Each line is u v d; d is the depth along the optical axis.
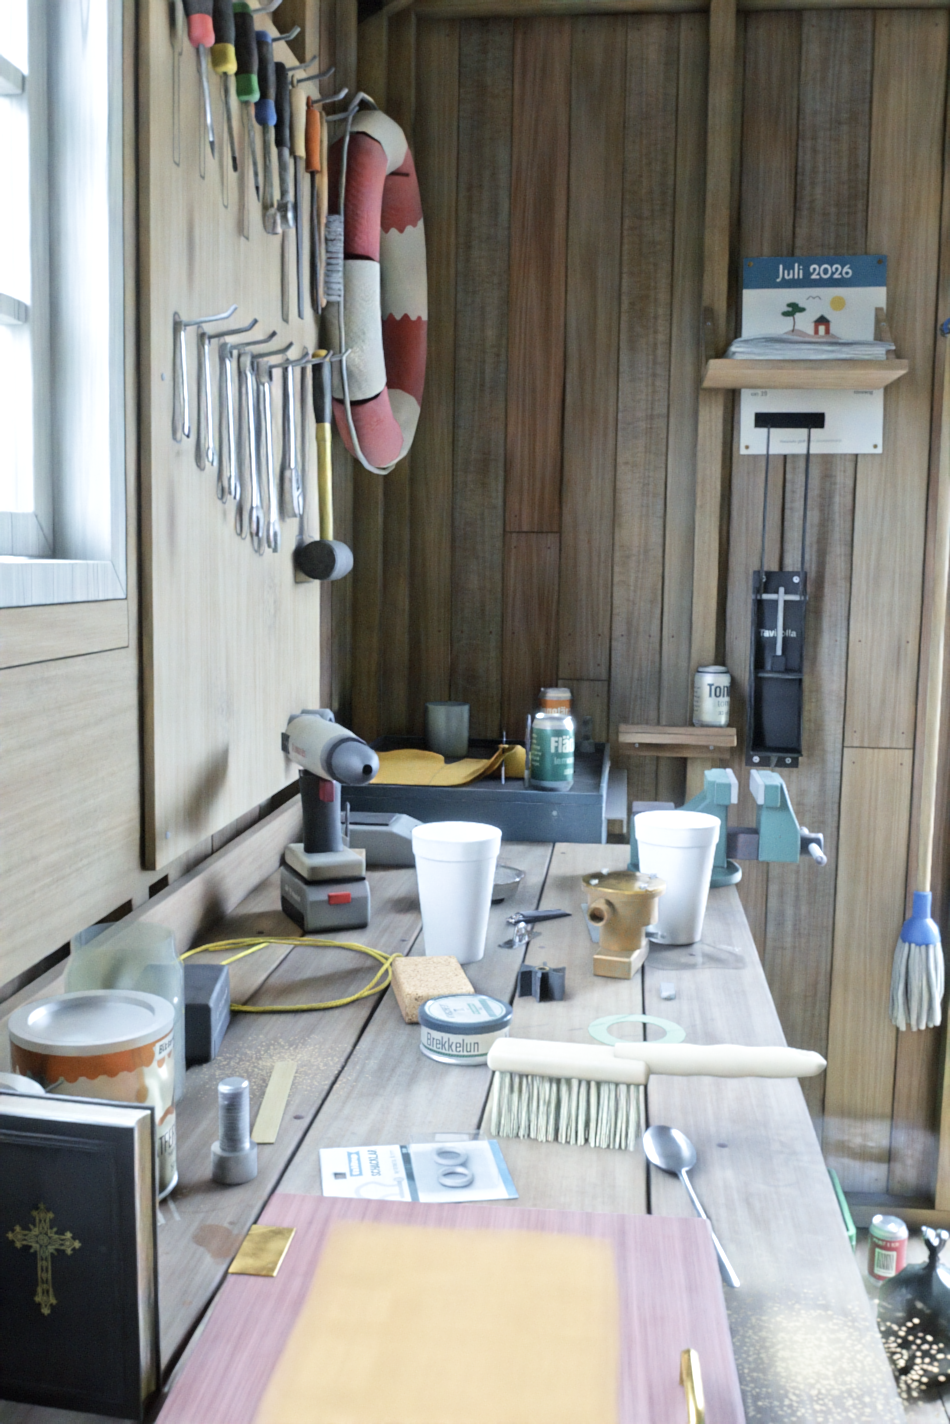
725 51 2.338
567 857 1.830
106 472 1.190
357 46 2.370
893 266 2.393
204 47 1.269
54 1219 0.615
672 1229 0.739
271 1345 0.623
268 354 1.519
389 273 2.304
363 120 1.952
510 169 2.462
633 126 2.416
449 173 2.465
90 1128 0.606
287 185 1.596
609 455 2.489
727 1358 0.618
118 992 0.888
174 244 1.291
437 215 2.476
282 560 1.736
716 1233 0.808
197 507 1.388
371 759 1.345
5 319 1.115
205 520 1.415
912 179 2.371
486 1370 0.606
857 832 2.517
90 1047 0.794
